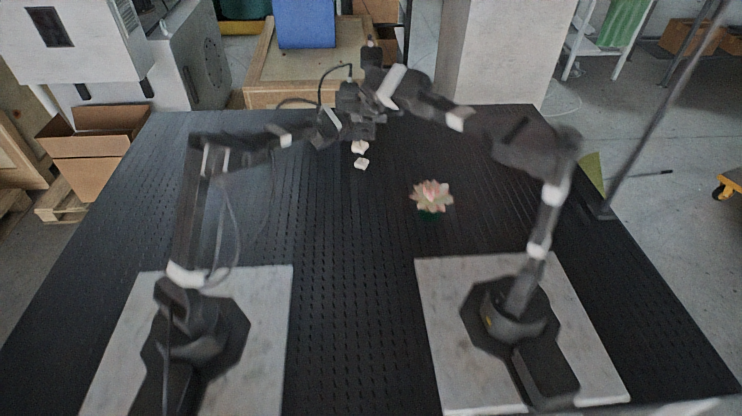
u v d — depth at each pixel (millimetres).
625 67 3879
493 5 1963
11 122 2107
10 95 2127
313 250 981
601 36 3185
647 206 2376
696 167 2680
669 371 771
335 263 953
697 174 2622
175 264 659
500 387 727
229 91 3041
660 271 2012
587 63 3924
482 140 588
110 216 1053
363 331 823
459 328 814
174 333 704
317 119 808
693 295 1906
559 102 3310
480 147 1326
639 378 760
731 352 1691
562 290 888
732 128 3075
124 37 1676
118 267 930
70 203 2119
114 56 1710
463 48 2110
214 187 1148
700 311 1840
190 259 650
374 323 837
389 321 842
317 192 1141
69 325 817
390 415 704
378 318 846
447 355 770
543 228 616
